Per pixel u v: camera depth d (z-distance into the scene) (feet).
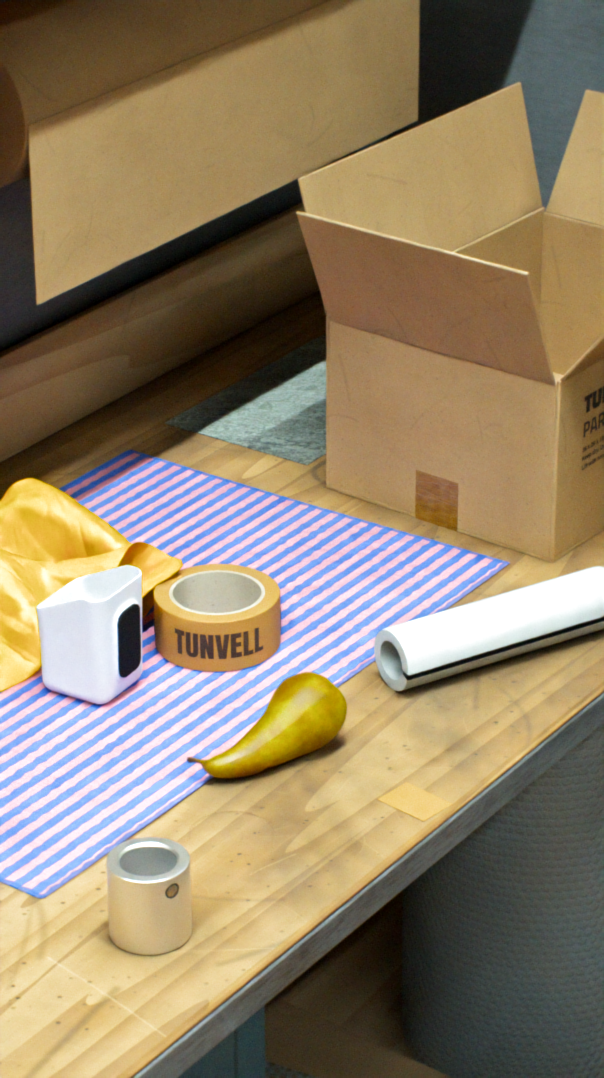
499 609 8.022
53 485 9.141
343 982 10.951
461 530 8.815
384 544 8.750
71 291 9.460
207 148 8.609
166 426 9.535
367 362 8.806
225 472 9.217
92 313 9.474
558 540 8.622
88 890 7.095
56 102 7.975
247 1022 7.029
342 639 8.220
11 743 7.717
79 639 7.795
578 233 9.594
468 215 9.351
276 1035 10.234
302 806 7.433
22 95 7.867
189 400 9.721
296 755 7.594
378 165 8.989
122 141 8.257
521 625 8.027
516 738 7.729
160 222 8.510
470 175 9.348
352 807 7.426
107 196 8.266
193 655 8.036
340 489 9.073
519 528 8.667
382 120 9.368
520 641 8.102
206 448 9.379
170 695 7.939
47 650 7.874
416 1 9.350
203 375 9.908
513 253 9.578
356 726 7.791
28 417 9.336
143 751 7.675
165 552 8.714
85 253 8.251
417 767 7.600
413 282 8.437
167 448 9.382
